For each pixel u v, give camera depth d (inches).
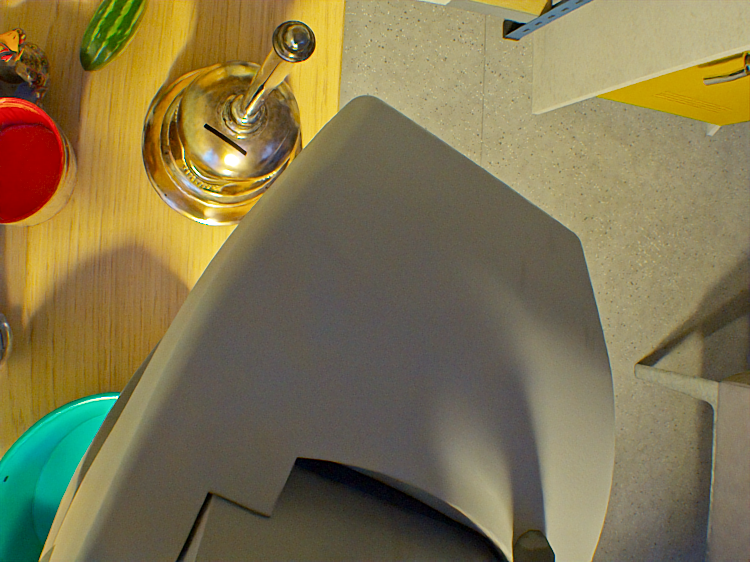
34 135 15.92
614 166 60.70
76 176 16.35
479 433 4.20
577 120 59.30
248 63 14.22
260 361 3.69
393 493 4.46
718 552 51.06
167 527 3.34
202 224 17.95
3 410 16.66
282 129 14.27
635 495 63.72
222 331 3.63
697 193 63.87
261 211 4.04
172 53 17.43
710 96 49.94
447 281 4.46
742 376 50.19
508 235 5.11
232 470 3.53
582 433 4.60
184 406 3.48
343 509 3.99
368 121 4.87
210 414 3.53
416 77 54.72
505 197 5.38
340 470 4.34
